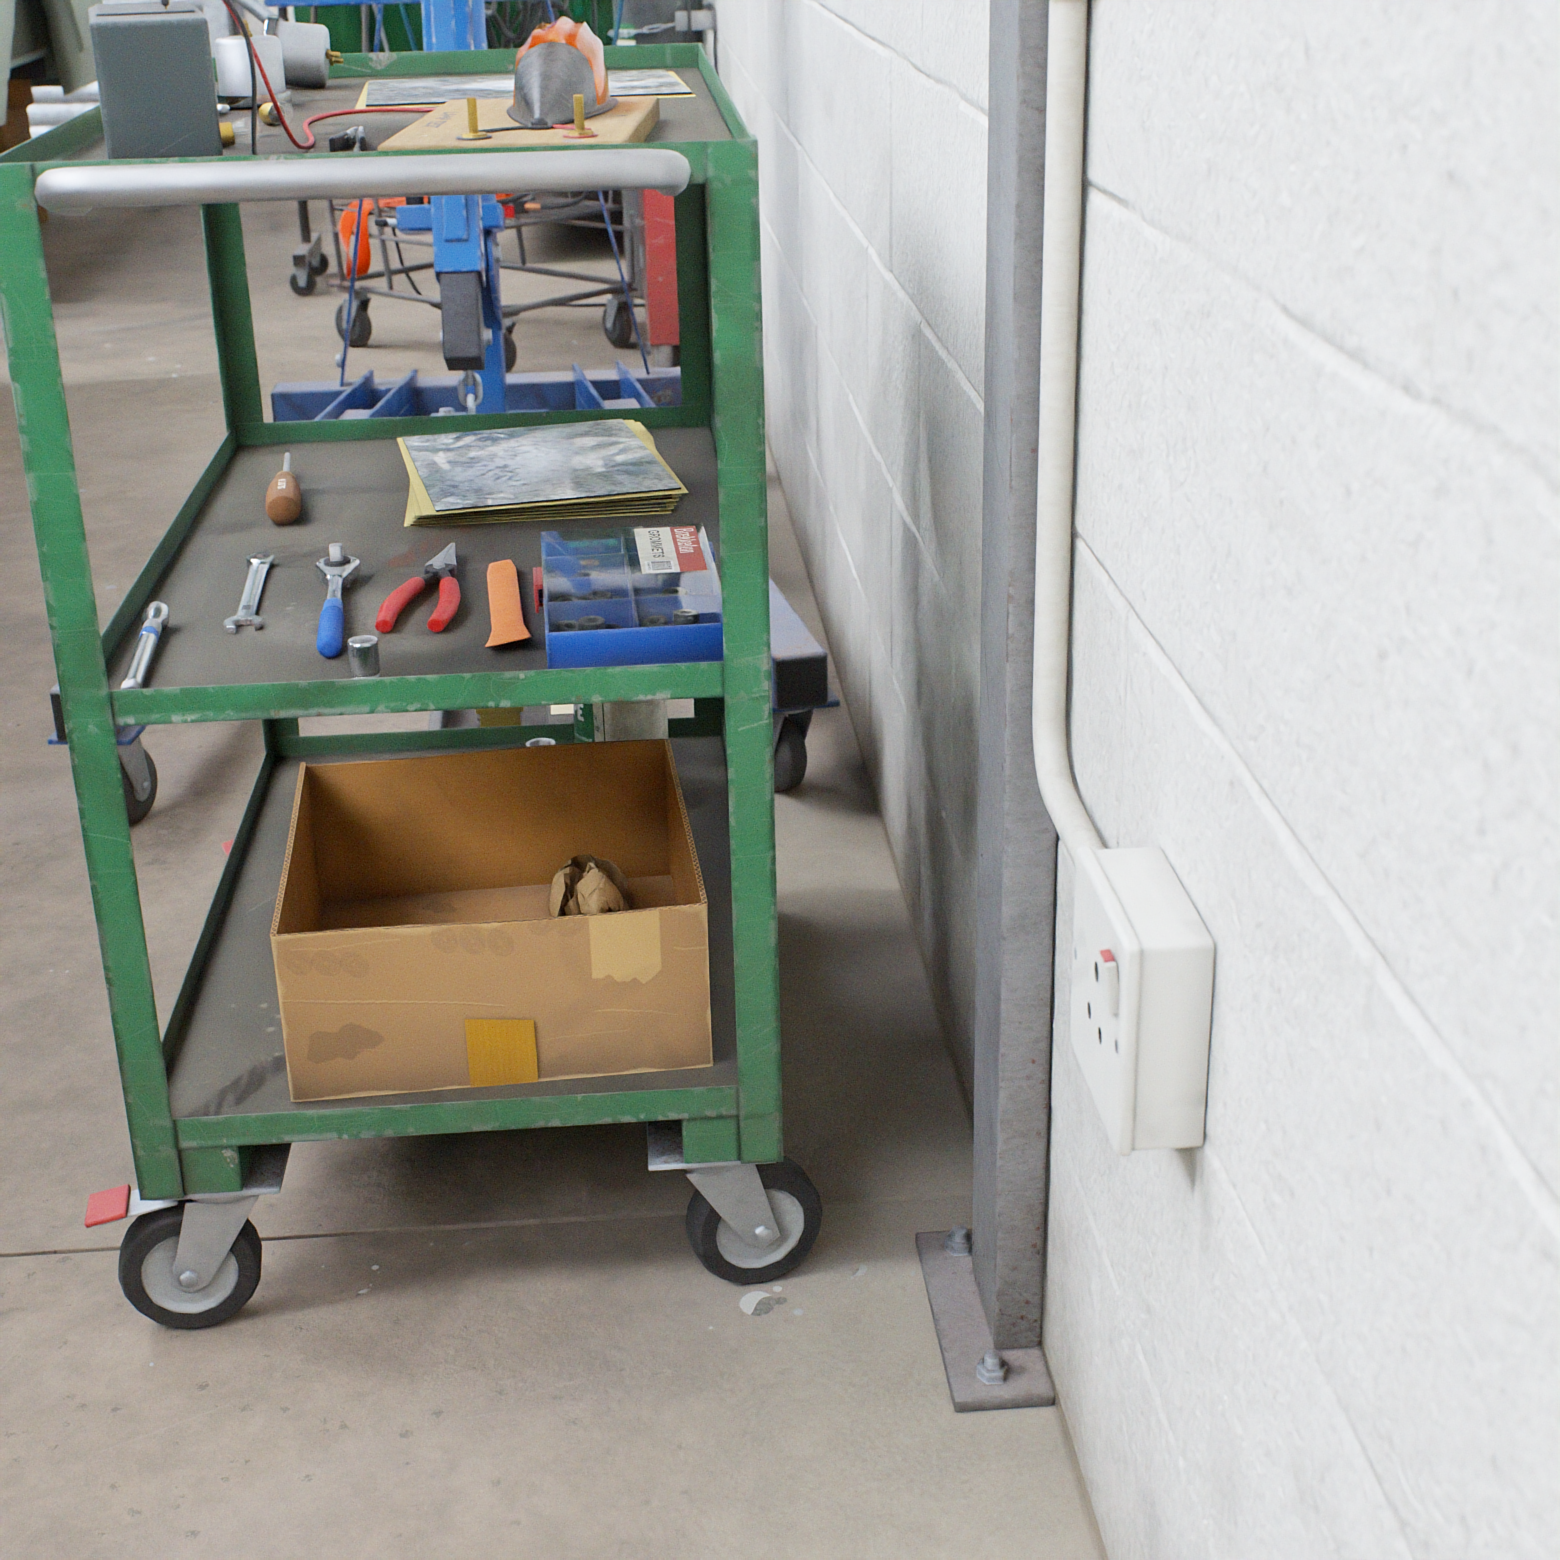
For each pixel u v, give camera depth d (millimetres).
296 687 1390
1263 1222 966
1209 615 1007
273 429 2036
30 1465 1465
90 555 3397
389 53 1918
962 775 1801
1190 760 1054
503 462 1888
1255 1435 998
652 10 4961
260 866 1925
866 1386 1521
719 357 1328
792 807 2443
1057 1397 1506
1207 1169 1060
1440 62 696
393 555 1706
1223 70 939
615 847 1860
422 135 1372
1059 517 1284
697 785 2070
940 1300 1593
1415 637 743
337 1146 1820
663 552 1572
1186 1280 1112
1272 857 925
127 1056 1478
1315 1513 911
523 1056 1567
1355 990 825
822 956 2113
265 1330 1594
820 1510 1409
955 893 1875
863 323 2342
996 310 1314
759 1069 1519
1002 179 1272
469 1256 1673
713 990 1697
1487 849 689
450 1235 1699
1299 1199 910
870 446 2334
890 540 2200
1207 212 975
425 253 5922
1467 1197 722
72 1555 1386
